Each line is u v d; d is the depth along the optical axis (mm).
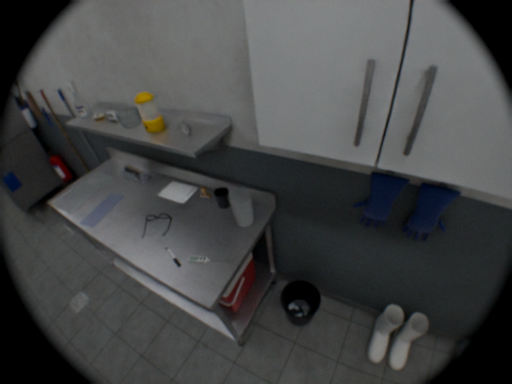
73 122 1301
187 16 792
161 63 996
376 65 385
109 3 892
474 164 402
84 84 1402
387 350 1372
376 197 884
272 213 1235
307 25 393
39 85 1773
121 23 942
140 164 1678
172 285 962
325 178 991
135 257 1086
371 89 415
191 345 1518
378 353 1310
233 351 1474
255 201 1300
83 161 2372
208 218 1244
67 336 1551
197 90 1005
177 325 1632
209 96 996
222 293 942
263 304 1713
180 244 1127
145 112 976
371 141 481
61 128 2043
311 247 1377
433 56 333
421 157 449
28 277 1981
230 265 1016
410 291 1211
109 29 996
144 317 1687
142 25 902
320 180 1011
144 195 1441
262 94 531
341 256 1296
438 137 409
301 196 1132
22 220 2658
